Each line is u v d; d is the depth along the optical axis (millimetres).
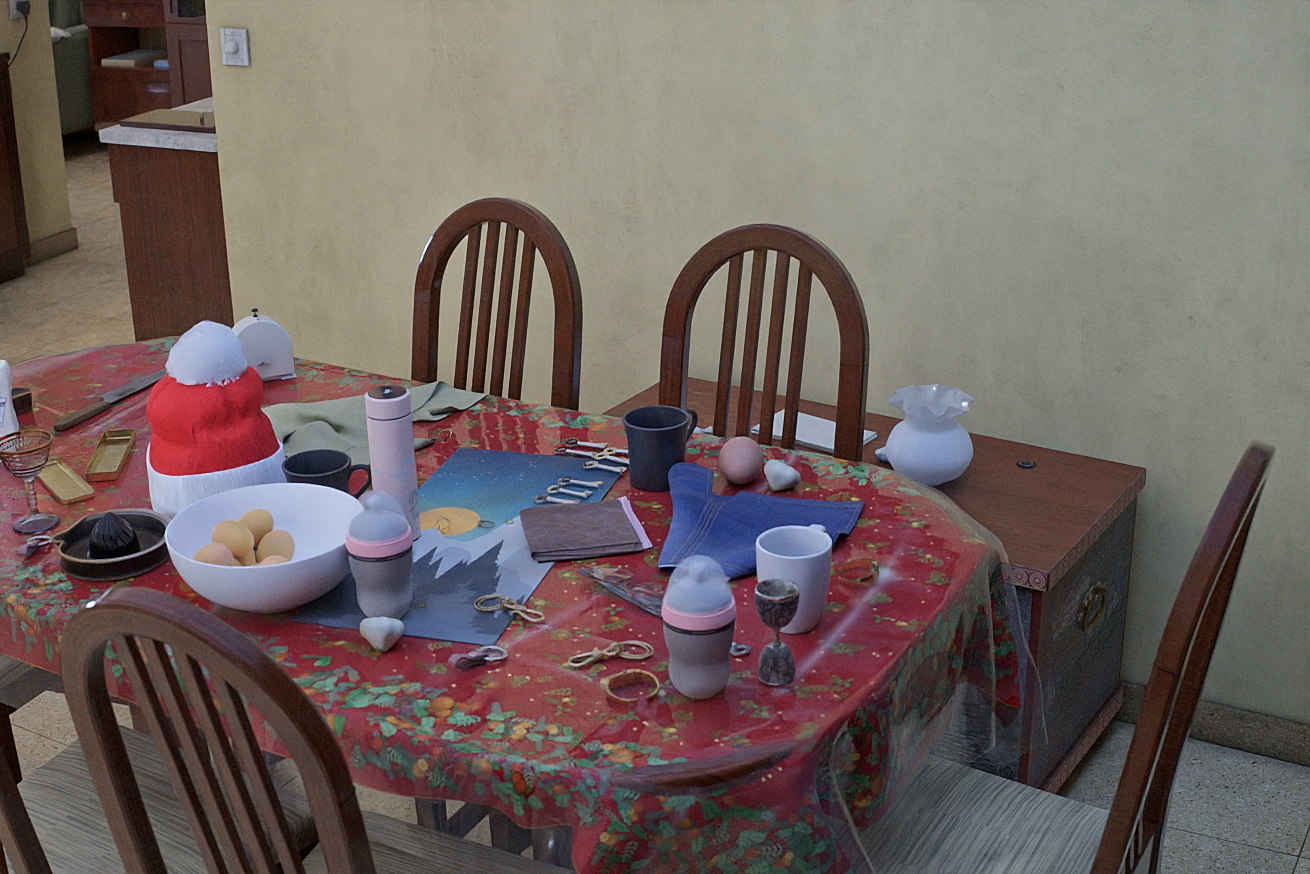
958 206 3092
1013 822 2129
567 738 1802
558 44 3422
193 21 7302
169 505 2290
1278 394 2889
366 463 2481
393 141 3724
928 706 2059
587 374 3655
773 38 3173
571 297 2680
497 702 1872
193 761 1610
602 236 3520
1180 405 2992
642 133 3389
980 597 2209
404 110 3680
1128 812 1769
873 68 3089
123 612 1500
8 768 1788
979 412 3206
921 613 2036
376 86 3699
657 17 3285
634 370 3588
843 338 2525
